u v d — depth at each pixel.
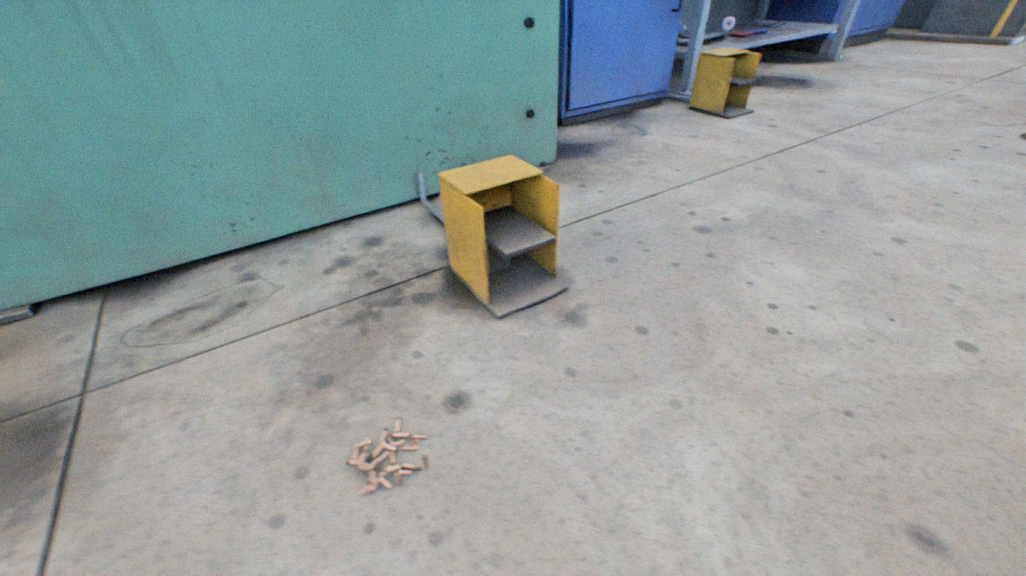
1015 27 2.976
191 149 0.980
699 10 2.084
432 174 1.322
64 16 0.793
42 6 0.776
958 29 3.183
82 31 0.812
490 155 1.394
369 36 1.053
